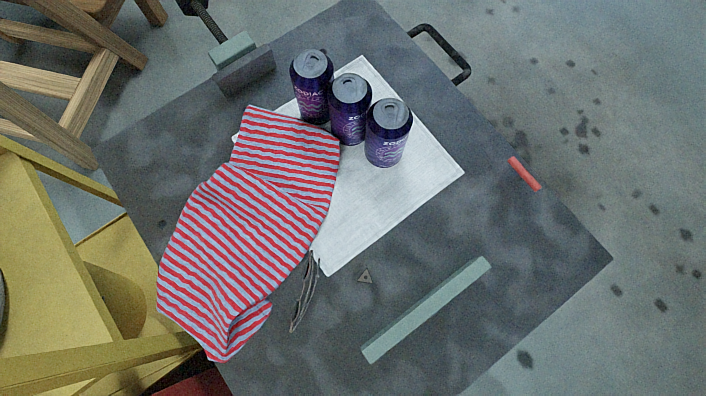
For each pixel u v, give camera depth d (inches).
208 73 51.64
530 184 20.95
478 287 20.64
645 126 49.56
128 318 34.88
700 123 49.72
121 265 40.37
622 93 50.95
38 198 25.28
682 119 49.88
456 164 22.63
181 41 53.11
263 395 19.10
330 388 19.20
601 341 42.01
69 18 38.89
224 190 20.46
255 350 19.70
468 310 20.30
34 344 22.67
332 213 21.76
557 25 54.07
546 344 41.92
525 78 51.55
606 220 45.94
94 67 44.19
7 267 23.97
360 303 20.39
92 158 46.54
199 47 52.83
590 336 42.16
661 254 44.78
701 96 50.88
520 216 21.78
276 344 19.79
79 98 43.02
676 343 41.95
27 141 48.73
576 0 55.35
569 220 21.72
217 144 23.00
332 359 19.59
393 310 20.29
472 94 50.82
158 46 52.87
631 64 52.26
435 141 23.05
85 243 41.03
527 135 49.13
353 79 18.89
